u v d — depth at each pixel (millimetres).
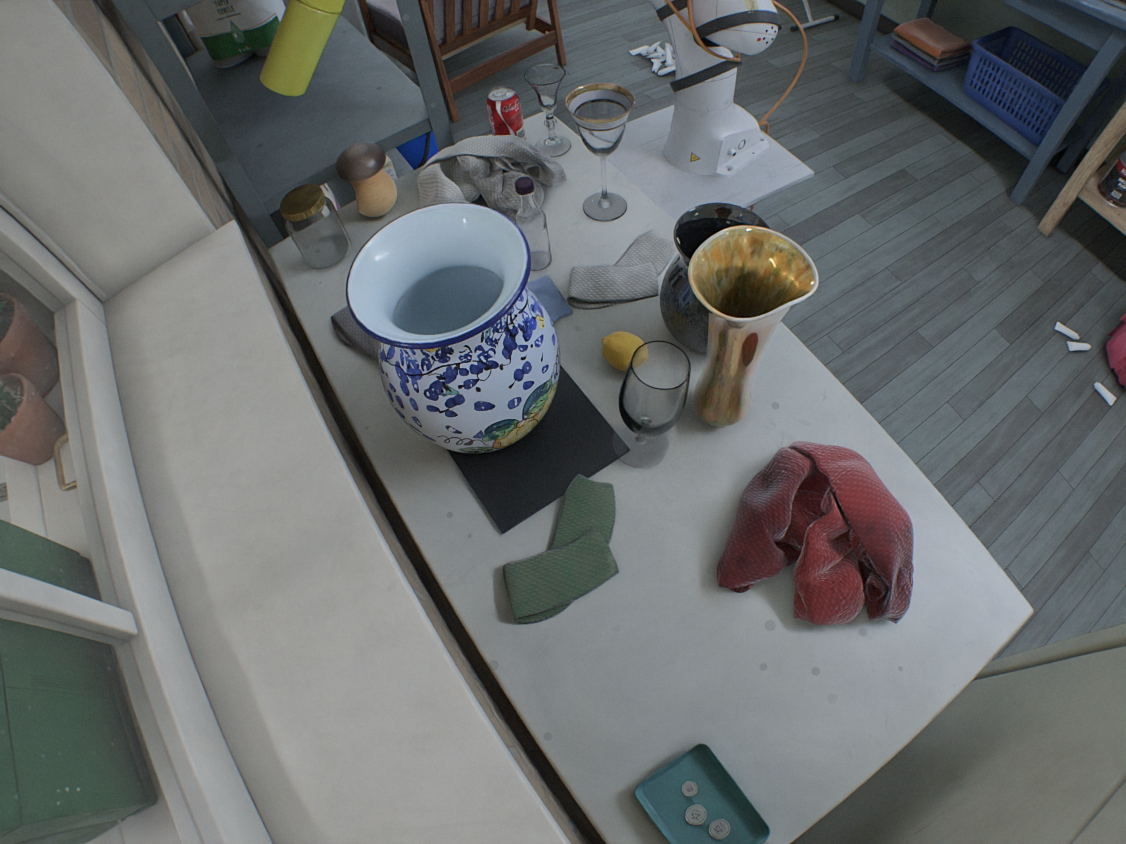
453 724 446
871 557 679
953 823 576
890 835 666
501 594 768
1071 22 1621
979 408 1789
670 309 838
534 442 851
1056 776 502
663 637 734
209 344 621
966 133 2407
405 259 658
